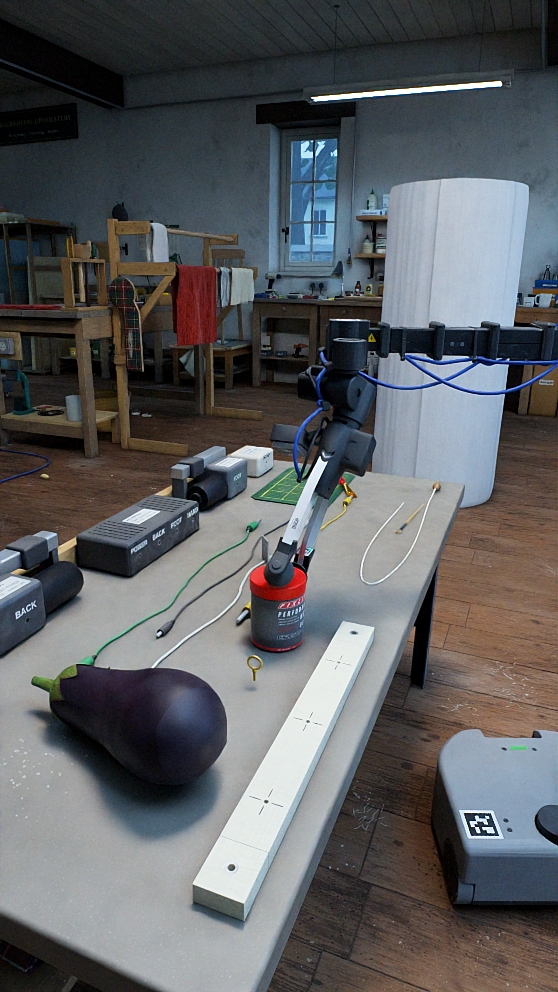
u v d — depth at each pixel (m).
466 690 1.669
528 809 1.087
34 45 5.192
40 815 0.573
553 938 1.025
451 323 2.721
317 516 0.891
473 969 0.978
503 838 1.029
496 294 2.708
